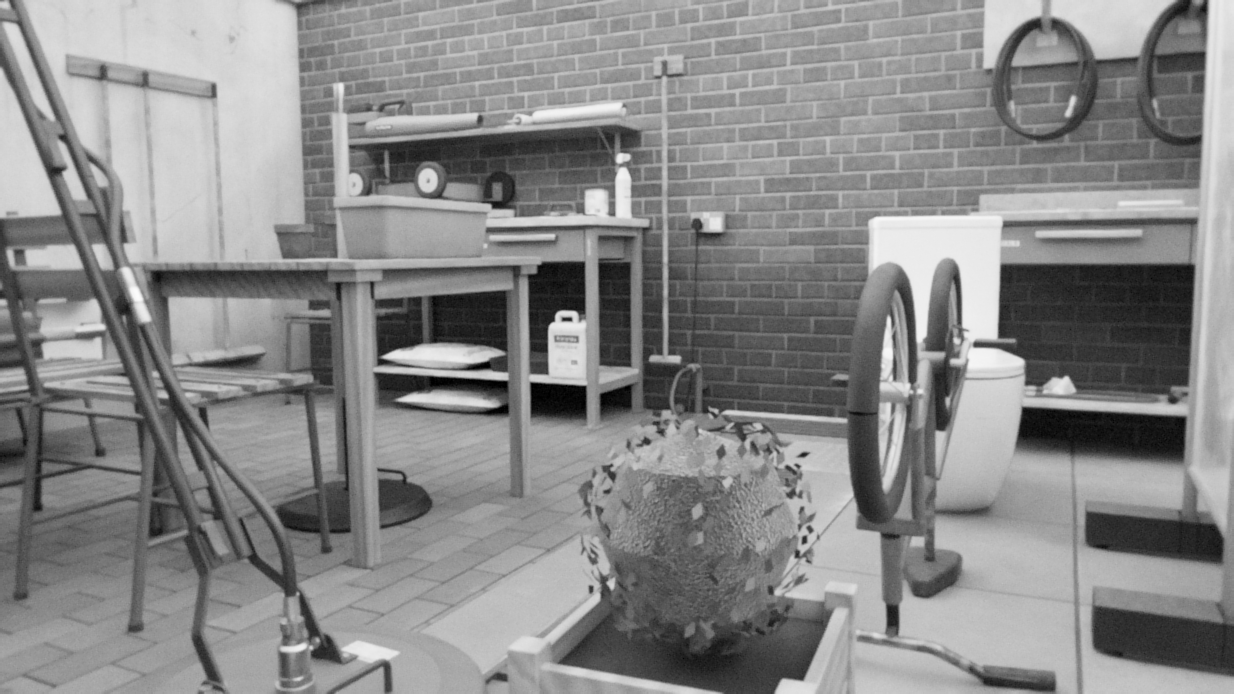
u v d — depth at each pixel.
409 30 4.664
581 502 2.695
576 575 2.083
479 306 4.636
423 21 4.615
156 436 1.262
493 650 1.691
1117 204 3.080
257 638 1.412
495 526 2.463
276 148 4.893
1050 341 3.497
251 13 4.703
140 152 4.169
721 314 4.075
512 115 4.441
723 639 1.022
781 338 3.961
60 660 1.654
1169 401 3.097
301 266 2.087
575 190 4.330
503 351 4.390
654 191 4.153
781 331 3.957
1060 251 3.112
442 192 3.967
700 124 4.025
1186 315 3.284
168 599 1.952
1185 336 3.293
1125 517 2.184
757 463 0.945
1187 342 3.292
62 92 3.828
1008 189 3.505
